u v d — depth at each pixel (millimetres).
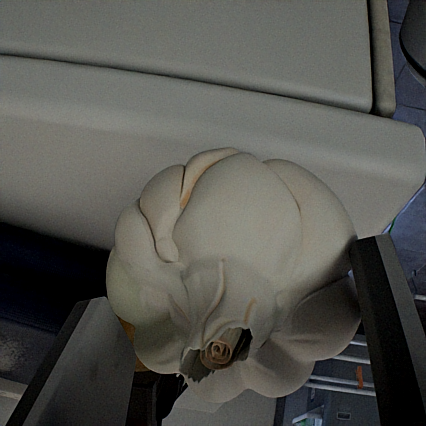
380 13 192
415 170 164
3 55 178
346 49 183
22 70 174
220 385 121
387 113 175
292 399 3862
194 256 112
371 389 3105
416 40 577
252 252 108
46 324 236
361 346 3215
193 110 169
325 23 188
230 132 167
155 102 169
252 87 177
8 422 94
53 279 245
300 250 112
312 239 112
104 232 240
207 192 114
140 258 118
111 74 174
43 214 235
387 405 69
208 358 94
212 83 178
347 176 169
